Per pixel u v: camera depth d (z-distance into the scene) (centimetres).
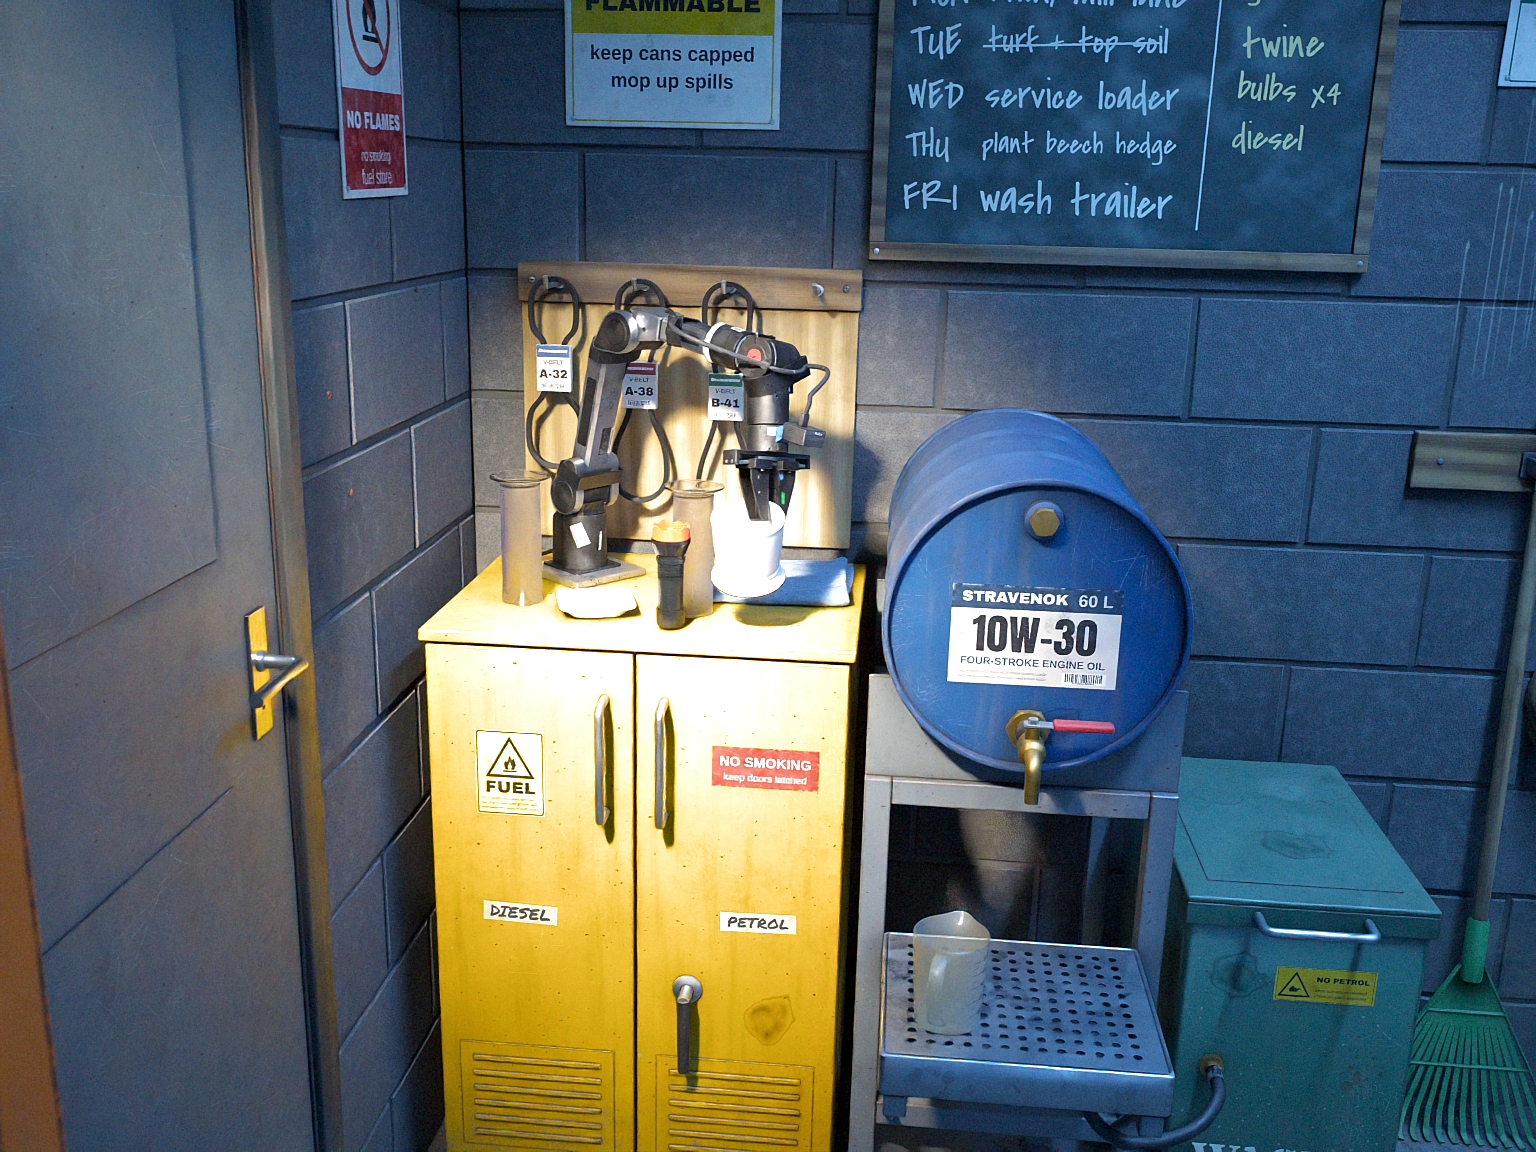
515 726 201.7
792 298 228.6
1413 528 230.4
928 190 223.3
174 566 143.2
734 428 236.1
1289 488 230.7
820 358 231.7
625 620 204.9
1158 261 221.8
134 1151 140.8
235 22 151.5
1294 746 241.8
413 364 211.4
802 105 222.8
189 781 149.0
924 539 177.5
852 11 218.6
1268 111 215.6
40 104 117.6
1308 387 226.3
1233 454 230.2
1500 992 249.8
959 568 178.1
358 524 192.7
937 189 223.2
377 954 208.0
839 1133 243.3
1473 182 216.2
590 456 219.8
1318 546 233.2
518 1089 216.7
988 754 184.1
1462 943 248.1
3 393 114.6
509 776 203.8
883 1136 209.9
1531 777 239.3
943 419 233.3
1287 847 201.1
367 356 192.9
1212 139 217.3
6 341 114.6
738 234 228.9
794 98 222.6
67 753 126.5
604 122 226.0
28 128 116.2
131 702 136.8
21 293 116.3
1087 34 215.2
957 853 253.0
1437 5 210.4
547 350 229.6
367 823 201.5
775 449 194.0
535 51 224.6
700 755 200.1
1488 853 234.6
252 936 165.9
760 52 221.0
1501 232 217.6
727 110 223.7
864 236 227.0
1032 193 221.9
